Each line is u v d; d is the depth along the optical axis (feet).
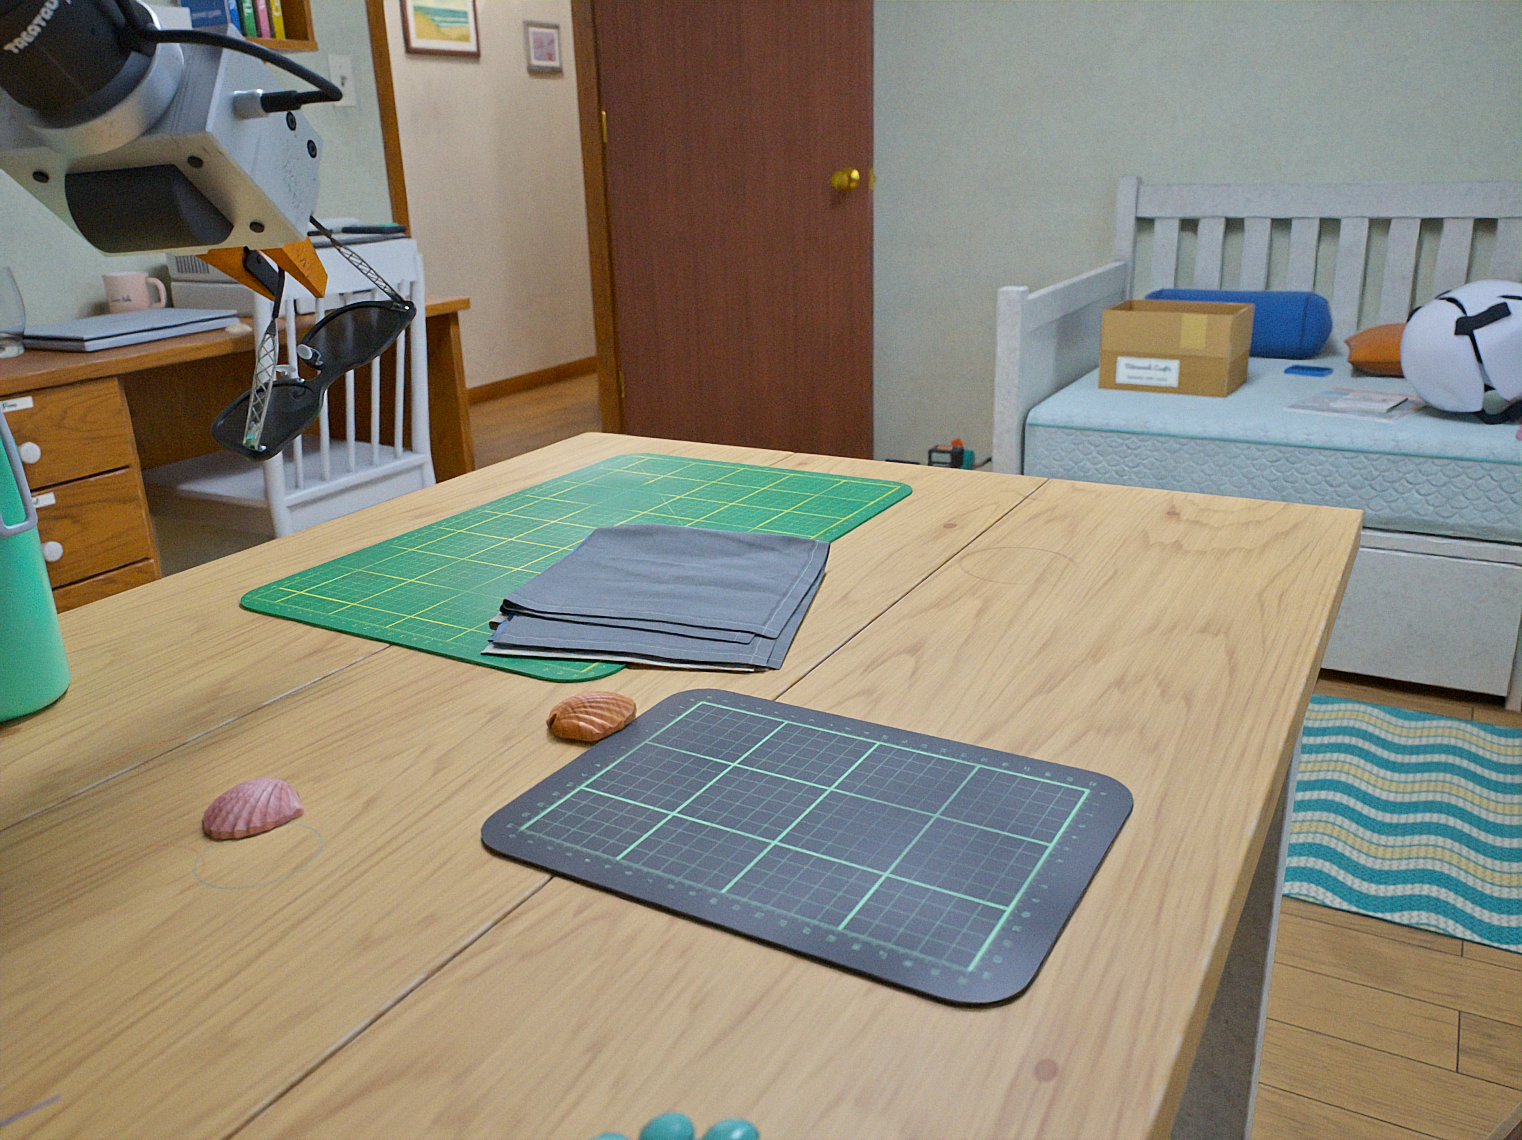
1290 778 3.002
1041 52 10.675
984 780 1.801
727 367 12.515
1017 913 1.491
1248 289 10.295
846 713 2.045
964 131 11.202
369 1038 1.327
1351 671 7.849
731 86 11.558
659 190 12.307
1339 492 7.600
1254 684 2.103
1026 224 11.183
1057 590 2.565
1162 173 10.495
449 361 8.825
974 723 1.996
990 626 2.388
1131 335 8.683
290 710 2.122
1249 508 3.075
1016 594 2.550
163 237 1.731
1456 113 9.357
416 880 1.613
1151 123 10.418
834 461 3.653
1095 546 2.830
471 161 16.913
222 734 2.041
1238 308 8.864
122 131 1.613
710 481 3.451
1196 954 1.420
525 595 2.452
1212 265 10.375
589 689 2.167
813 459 3.684
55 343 6.739
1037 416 8.418
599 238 12.972
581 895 1.570
